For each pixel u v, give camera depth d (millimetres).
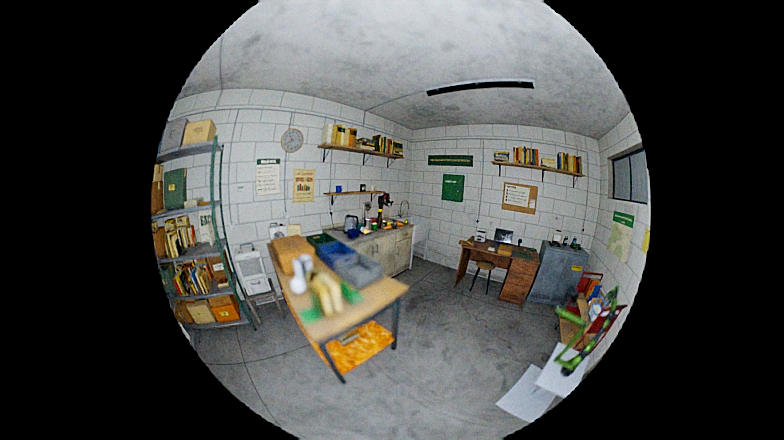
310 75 1104
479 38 581
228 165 959
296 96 1406
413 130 3255
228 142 901
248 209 1256
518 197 2123
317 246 1385
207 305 490
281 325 1169
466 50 768
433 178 3096
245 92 845
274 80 960
